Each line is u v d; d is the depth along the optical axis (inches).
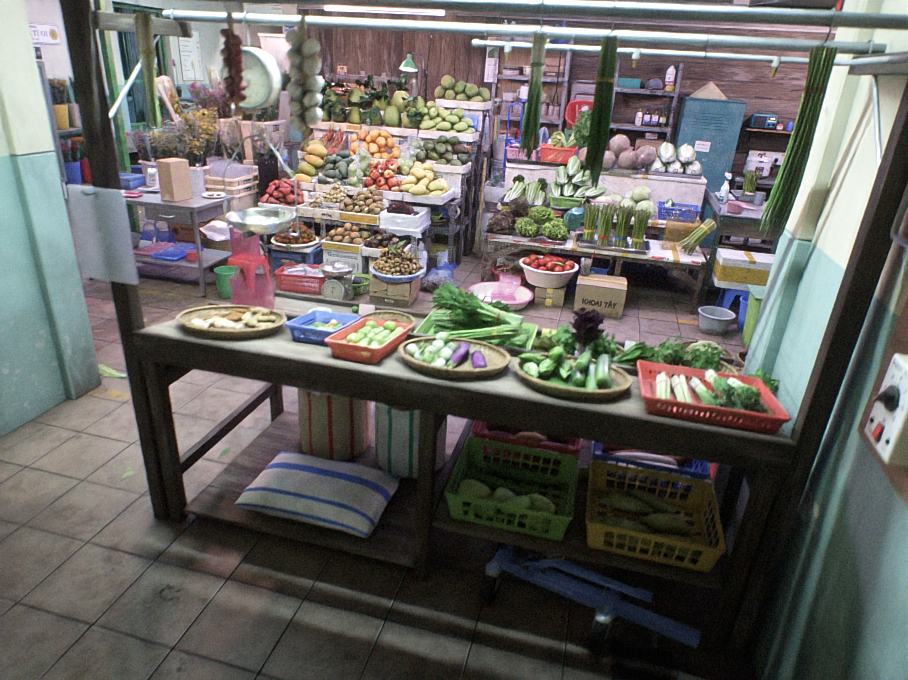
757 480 69.25
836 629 57.37
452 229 211.11
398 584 86.57
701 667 76.95
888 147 54.27
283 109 242.75
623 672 75.64
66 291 120.29
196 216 174.54
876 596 51.35
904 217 56.63
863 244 56.47
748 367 94.00
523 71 277.31
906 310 52.64
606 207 196.51
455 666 75.17
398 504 98.68
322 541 90.12
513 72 273.50
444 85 228.25
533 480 91.22
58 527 92.94
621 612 80.67
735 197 216.21
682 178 213.36
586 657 77.37
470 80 288.23
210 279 199.22
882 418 49.26
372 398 76.01
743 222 190.08
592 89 271.58
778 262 86.91
